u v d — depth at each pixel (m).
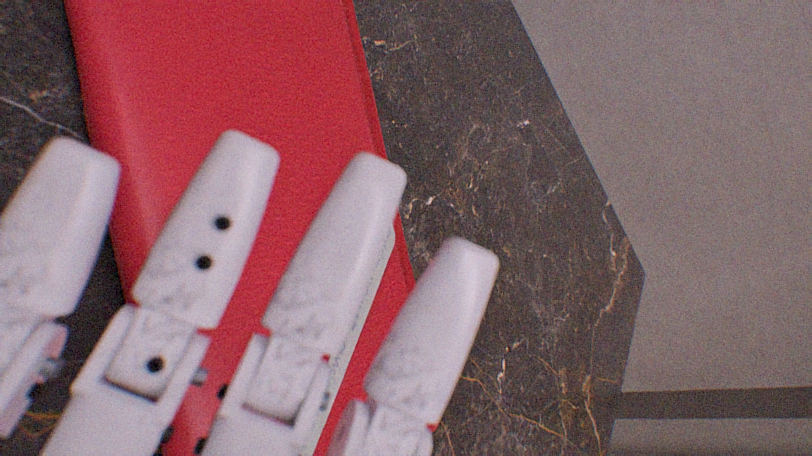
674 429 1.114
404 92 0.404
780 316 0.881
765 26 0.671
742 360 0.957
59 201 0.087
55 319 0.218
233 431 0.093
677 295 0.934
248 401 0.100
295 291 0.099
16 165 0.218
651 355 1.029
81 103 0.240
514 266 0.468
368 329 0.287
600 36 0.750
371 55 0.385
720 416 1.048
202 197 0.094
